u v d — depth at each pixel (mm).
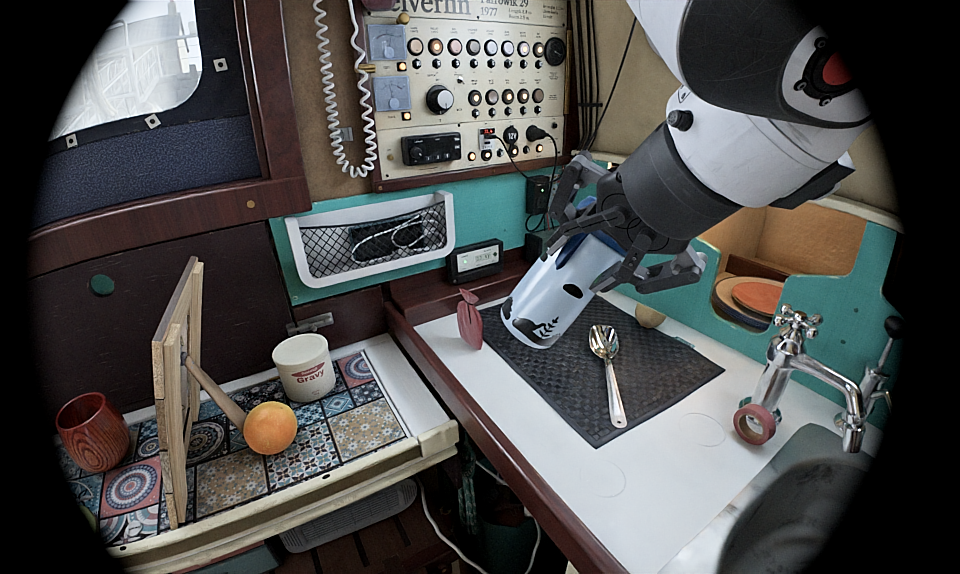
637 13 126
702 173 197
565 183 300
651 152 230
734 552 433
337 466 520
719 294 725
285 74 544
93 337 535
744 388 561
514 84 740
